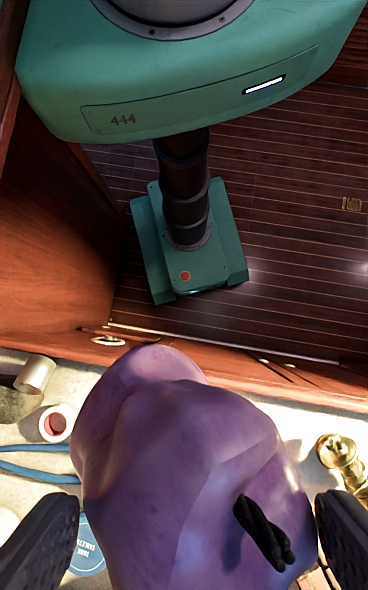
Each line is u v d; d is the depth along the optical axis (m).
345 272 1.318
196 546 0.067
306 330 1.294
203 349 0.923
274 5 0.244
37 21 0.249
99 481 0.086
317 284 1.315
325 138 1.391
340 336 1.287
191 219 0.831
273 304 1.311
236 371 0.587
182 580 0.065
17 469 0.412
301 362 1.051
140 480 0.071
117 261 1.311
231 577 0.068
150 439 0.078
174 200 0.706
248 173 1.383
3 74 0.235
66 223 0.786
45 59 0.245
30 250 0.643
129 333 1.052
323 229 1.343
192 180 0.620
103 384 0.149
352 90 1.414
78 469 0.135
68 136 0.321
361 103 1.406
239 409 0.079
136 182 1.393
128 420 0.093
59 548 0.075
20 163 0.565
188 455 0.069
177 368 0.159
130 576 0.066
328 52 0.295
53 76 0.247
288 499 0.081
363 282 1.310
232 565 0.069
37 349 0.406
